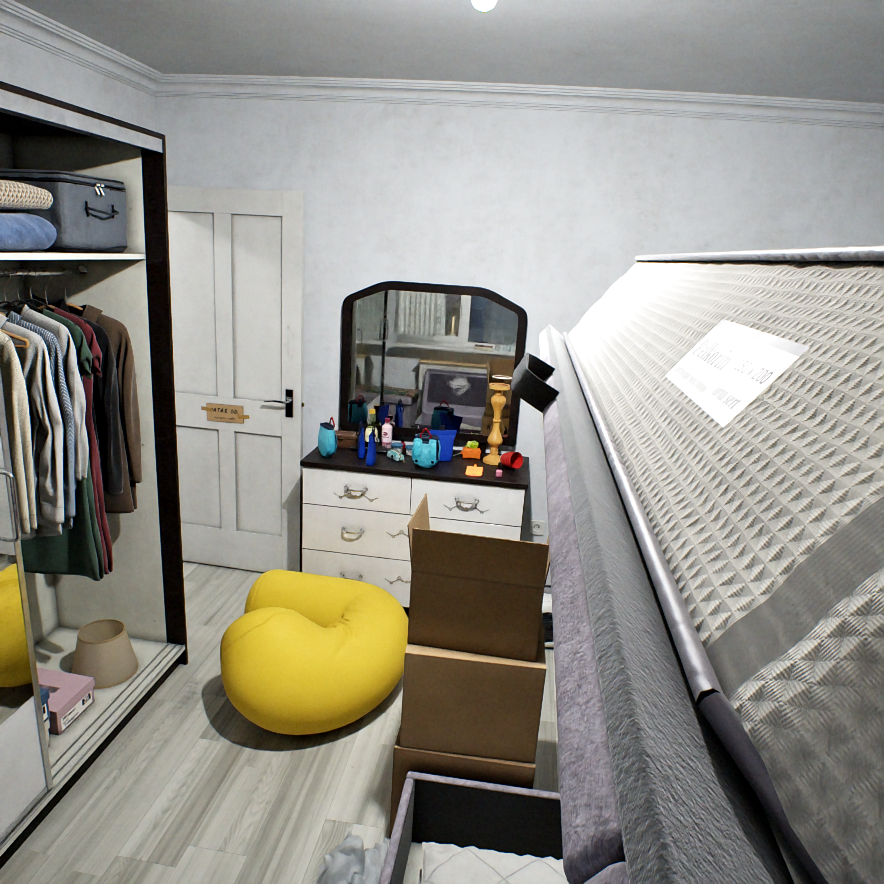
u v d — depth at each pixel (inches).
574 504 17.23
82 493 91.91
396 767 79.86
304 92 126.41
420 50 102.33
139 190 94.34
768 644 10.00
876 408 11.90
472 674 75.62
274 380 137.07
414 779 77.48
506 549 71.91
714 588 12.18
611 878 6.95
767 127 118.49
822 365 14.78
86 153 93.93
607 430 24.82
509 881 65.72
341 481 127.32
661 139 121.32
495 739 77.62
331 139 128.83
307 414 144.13
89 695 96.76
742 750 9.04
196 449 144.12
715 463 15.71
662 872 6.47
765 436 14.54
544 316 132.33
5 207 73.12
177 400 141.29
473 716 77.09
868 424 11.82
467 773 78.75
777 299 20.90
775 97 113.47
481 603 74.71
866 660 8.40
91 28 99.50
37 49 99.06
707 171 121.70
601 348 39.97
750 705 9.40
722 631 11.26
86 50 107.45
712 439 16.85
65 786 85.63
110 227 90.31
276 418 138.57
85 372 88.04
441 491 125.21
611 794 8.01
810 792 8.22
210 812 84.97
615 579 12.94
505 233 129.21
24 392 76.24
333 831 83.54
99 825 81.62
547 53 99.56
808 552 10.71
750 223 123.01
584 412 29.86
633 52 96.03
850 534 10.13
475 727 77.46
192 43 105.14
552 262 129.47
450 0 81.05
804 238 122.44
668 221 124.81
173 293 135.86
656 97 116.92
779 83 105.37
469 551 72.79
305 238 134.43
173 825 82.57
